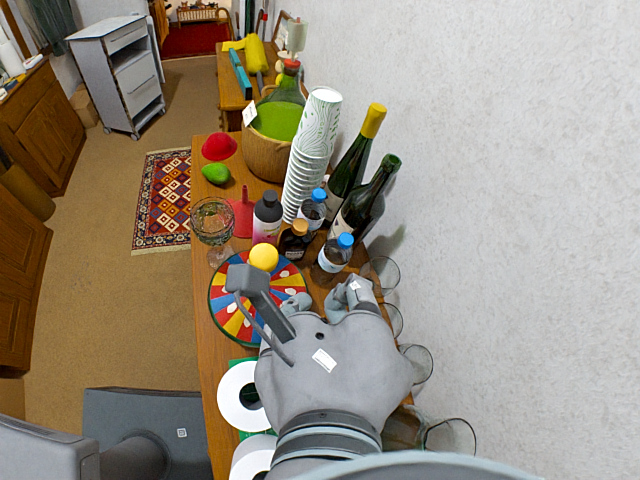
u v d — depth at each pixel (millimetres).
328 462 74
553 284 176
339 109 355
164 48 2922
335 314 271
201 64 2599
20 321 923
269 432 378
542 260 191
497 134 231
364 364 128
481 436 245
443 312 363
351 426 96
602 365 106
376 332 138
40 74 1115
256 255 269
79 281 1194
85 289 1175
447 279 354
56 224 1369
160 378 995
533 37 143
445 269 358
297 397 122
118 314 1129
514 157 214
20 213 1029
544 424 154
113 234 1364
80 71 1316
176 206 1488
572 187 148
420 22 297
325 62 677
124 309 1146
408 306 463
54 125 1338
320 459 76
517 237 224
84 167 1642
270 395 152
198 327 476
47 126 1262
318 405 114
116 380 962
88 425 627
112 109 1572
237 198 649
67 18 1313
